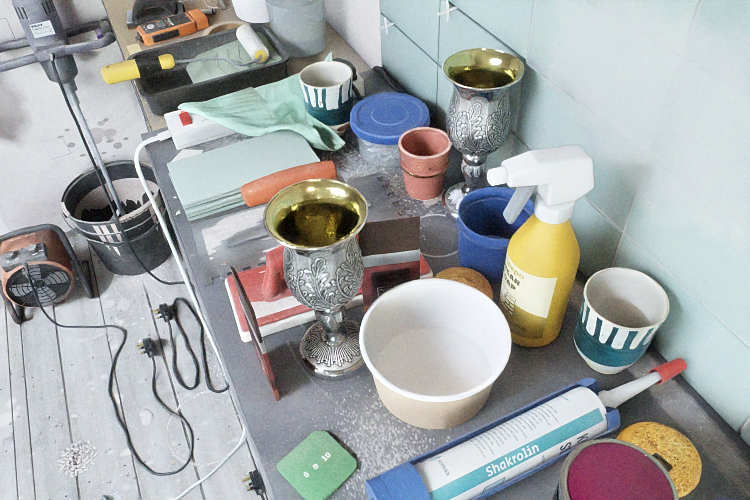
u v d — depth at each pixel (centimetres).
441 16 86.9
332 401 66.1
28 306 189.4
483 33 78.8
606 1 57.6
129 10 138.1
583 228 72.9
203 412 169.2
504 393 65.8
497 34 76.0
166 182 93.0
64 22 173.8
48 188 203.5
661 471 44.3
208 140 99.8
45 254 180.8
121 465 159.6
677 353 65.1
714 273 56.8
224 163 89.5
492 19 75.6
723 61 48.6
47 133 191.8
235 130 96.9
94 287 202.9
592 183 56.7
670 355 66.3
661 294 61.9
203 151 97.1
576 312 72.8
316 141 92.6
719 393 61.4
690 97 52.6
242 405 66.2
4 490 156.2
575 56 64.2
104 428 167.2
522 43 71.9
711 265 56.8
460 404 59.3
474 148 75.1
